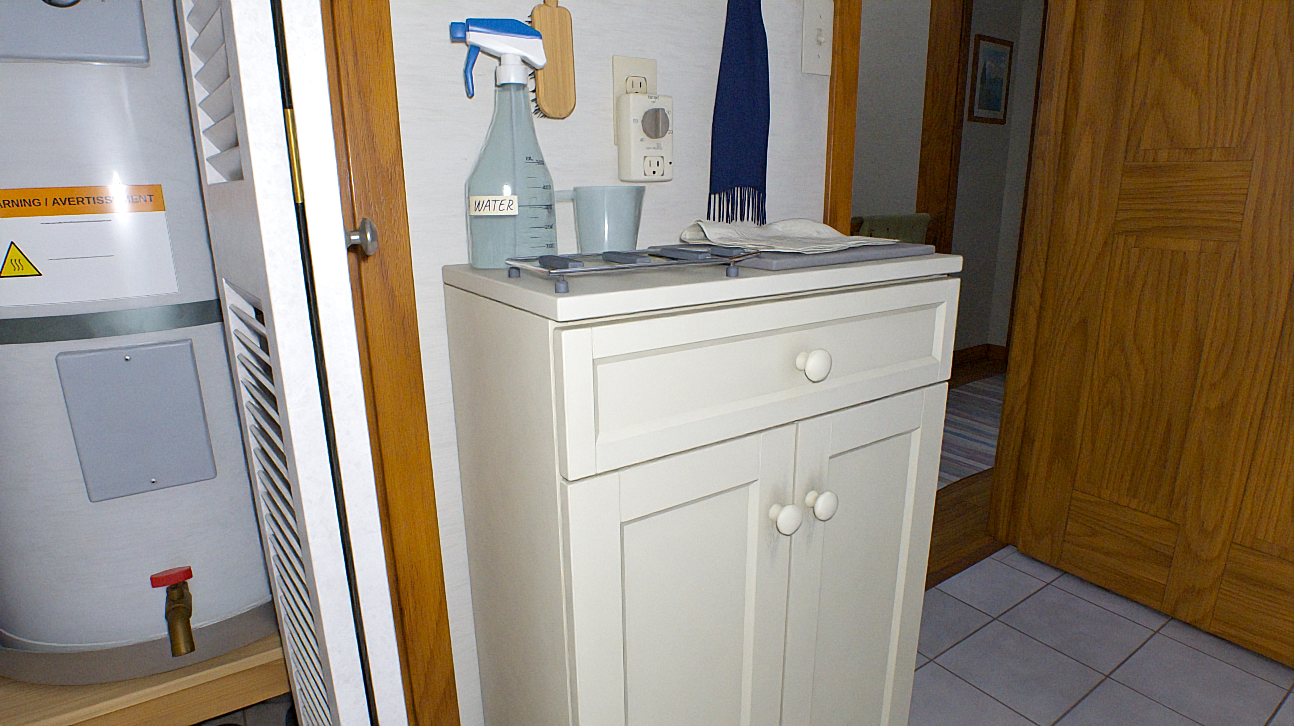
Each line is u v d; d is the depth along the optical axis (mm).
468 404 803
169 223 858
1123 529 1610
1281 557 1354
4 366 811
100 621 912
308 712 824
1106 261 1556
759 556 767
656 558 691
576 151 893
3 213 769
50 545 876
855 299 763
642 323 609
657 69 933
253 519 1002
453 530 910
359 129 730
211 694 948
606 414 618
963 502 2171
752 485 744
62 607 900
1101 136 1523
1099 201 1549
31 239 783
